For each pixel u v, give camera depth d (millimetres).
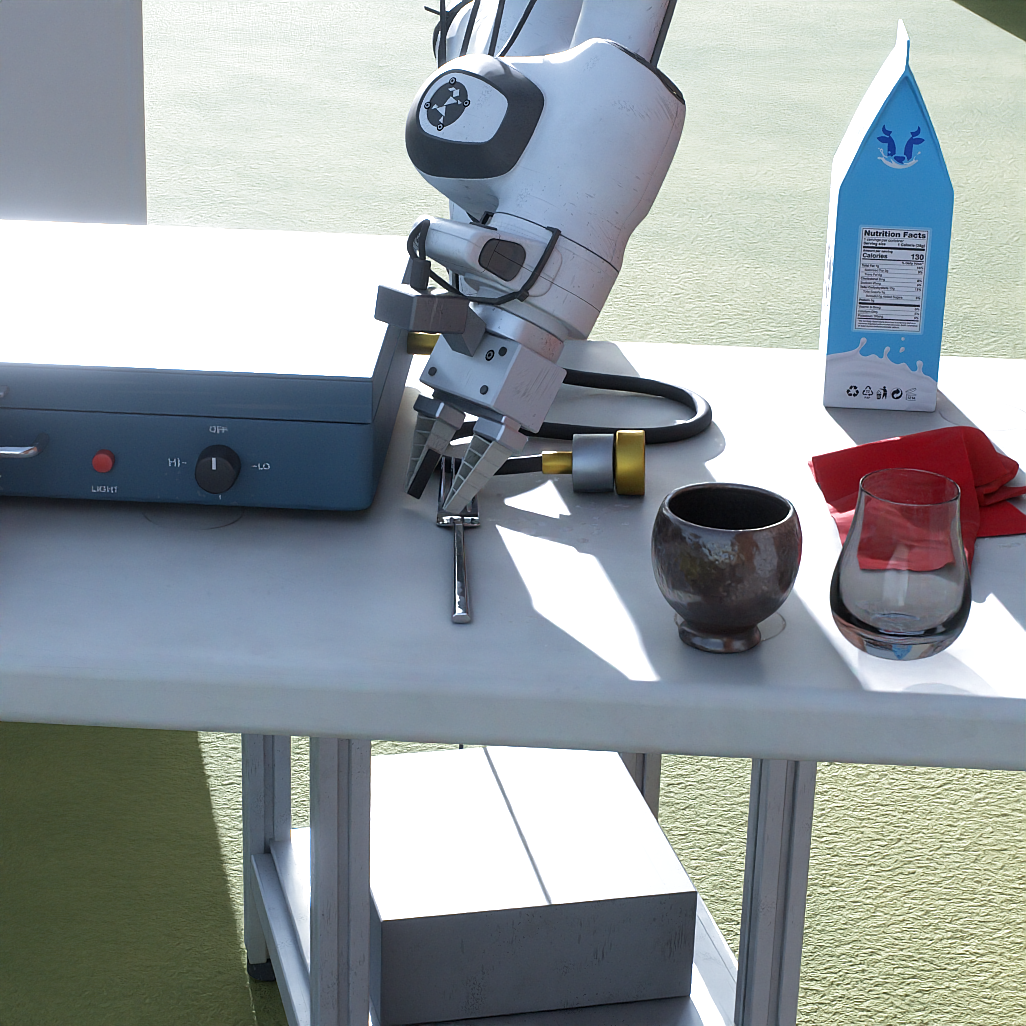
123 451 1646
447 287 1675
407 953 2119
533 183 1661
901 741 1460
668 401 1890
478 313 1661
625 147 1649
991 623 1548
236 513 1672
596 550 1633
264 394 1627
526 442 1805
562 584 1583
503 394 1640
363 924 2005
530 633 1517
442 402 1689
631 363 1965
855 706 1455
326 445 1638
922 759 1465
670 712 1461
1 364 1629
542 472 1753
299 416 1632
